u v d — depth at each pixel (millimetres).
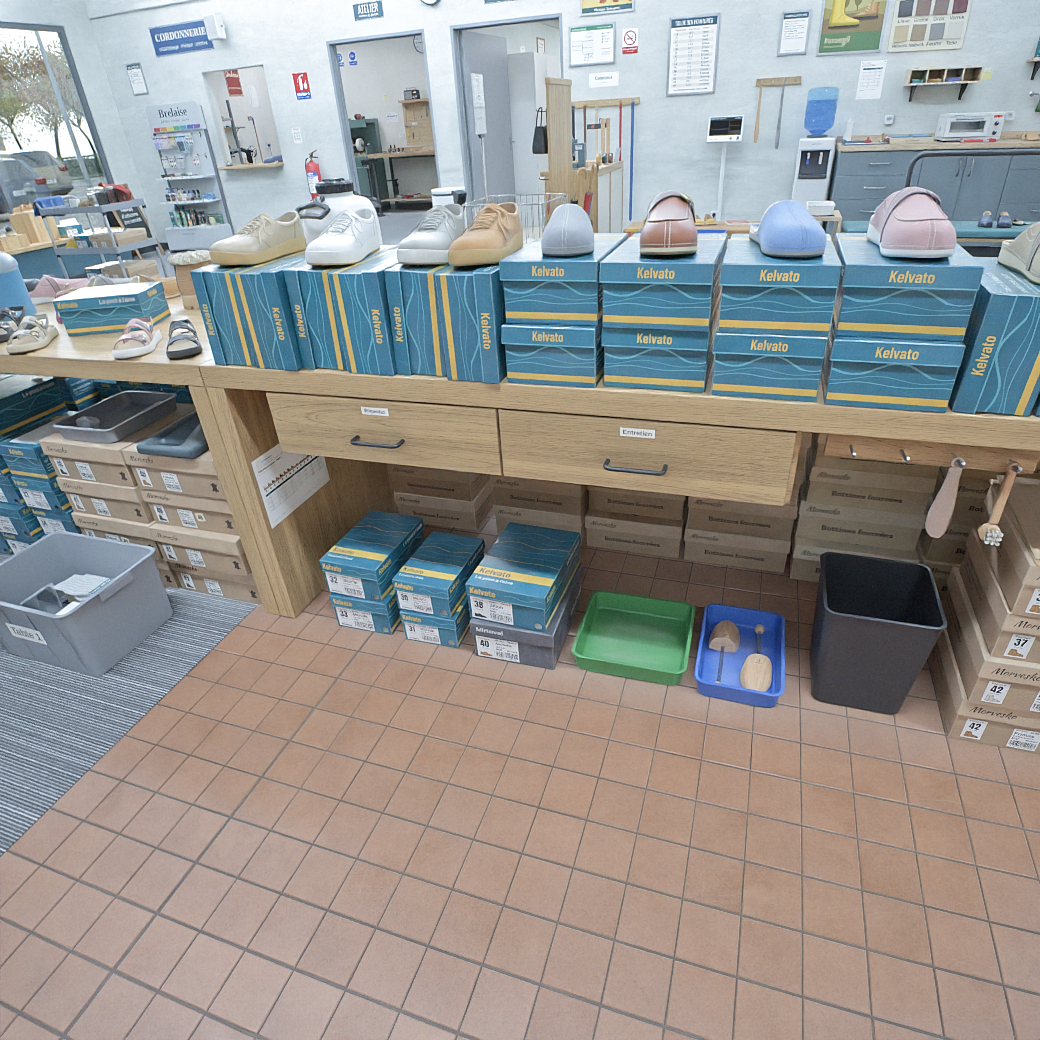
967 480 1729
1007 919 1152
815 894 1215
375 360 1422
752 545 2032
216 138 8051
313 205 1834
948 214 5645
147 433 1977
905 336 1077
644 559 2159
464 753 1540
